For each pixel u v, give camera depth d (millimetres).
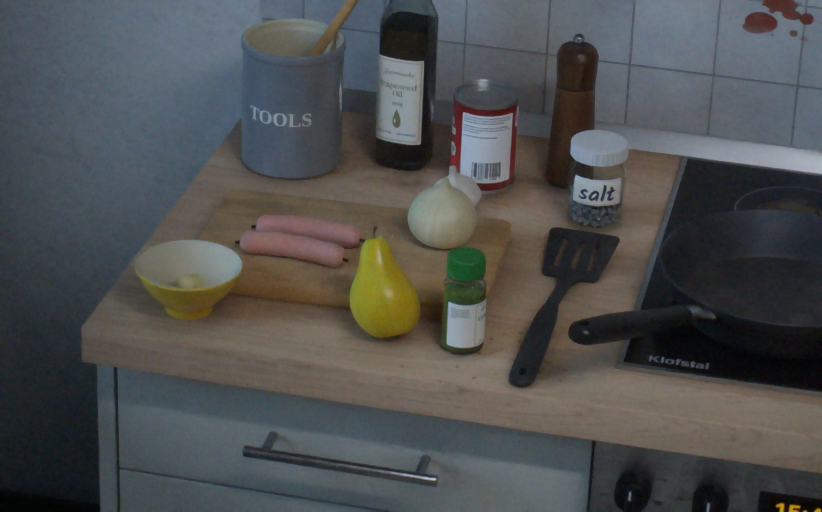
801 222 2583
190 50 2937
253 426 2424
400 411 2338
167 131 2984
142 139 2995
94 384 3143
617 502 2324
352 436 2406
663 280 2530
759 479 2311
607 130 2854
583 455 2363
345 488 2431
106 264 3072
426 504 2419
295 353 2352
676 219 2667
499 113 2673
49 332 3127
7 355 3153
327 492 2437
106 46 2957
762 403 2314
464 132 2687
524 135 2866
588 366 2362
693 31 2794
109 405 2448
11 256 3095
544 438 2365
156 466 2465
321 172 2724
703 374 2349
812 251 2577
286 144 2695
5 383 3170
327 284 2451
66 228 3064
